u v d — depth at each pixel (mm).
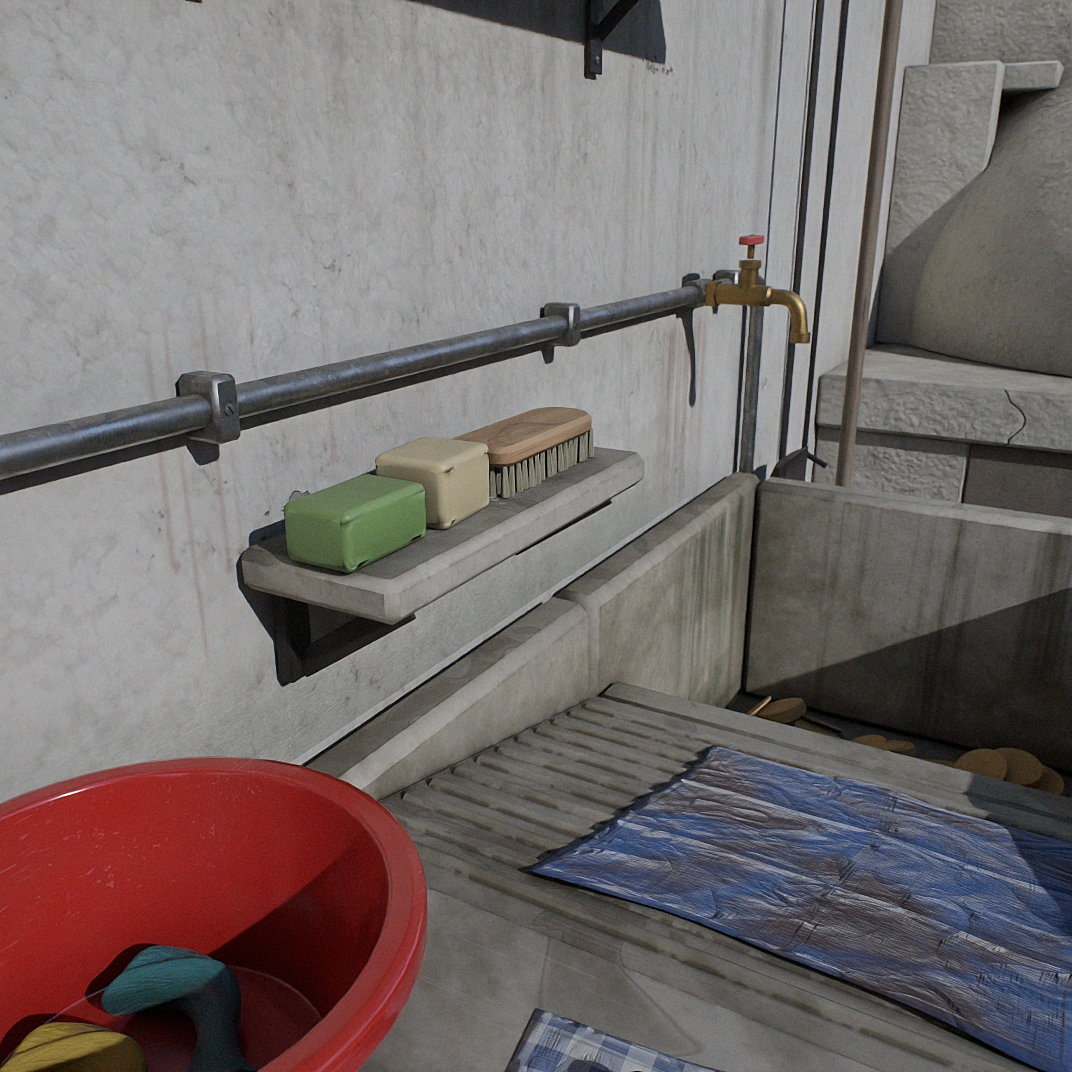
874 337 2250
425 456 687
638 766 878
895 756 956
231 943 542
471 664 897
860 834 768
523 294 929
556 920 607
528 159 899
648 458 1248
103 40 523
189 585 636
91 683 584
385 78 717
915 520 1351
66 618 562
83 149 523
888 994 553
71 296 531
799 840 744
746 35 1297
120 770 536
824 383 1886
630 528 1235
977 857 750
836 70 1500
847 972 574
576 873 655
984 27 2186
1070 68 2046
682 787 822
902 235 2157
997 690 1362
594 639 1060
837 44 1648
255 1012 512
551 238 957
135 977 498
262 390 622
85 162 526
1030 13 2138
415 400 811
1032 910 675
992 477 1803
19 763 552
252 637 693
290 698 738
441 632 901
